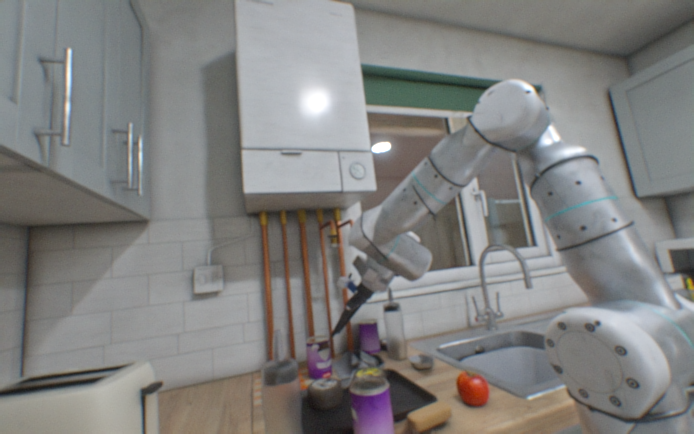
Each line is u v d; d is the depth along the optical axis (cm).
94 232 90.7
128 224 93.8
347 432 54.7
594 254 42.8
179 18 111.5
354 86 94.6
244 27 86.6
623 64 197.5
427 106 138.1
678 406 32.2
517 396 64.1
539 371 99.2
